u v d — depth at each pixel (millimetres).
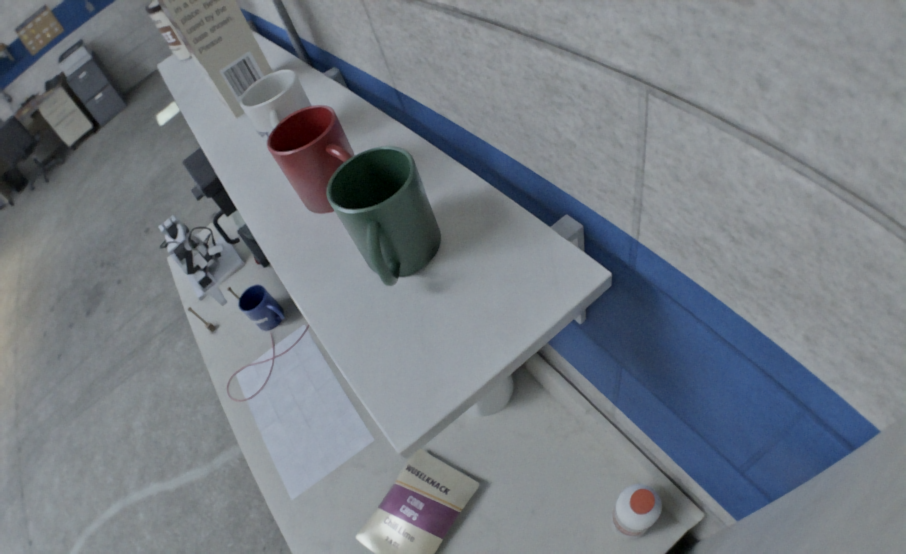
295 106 578
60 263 3452
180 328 2603
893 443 223
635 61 283
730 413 446
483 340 408
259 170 641
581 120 372
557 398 911
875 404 261
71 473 2215
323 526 891
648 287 445
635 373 592
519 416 927
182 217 3231
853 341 256
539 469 860
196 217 3176
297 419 1041
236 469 2016
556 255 438
